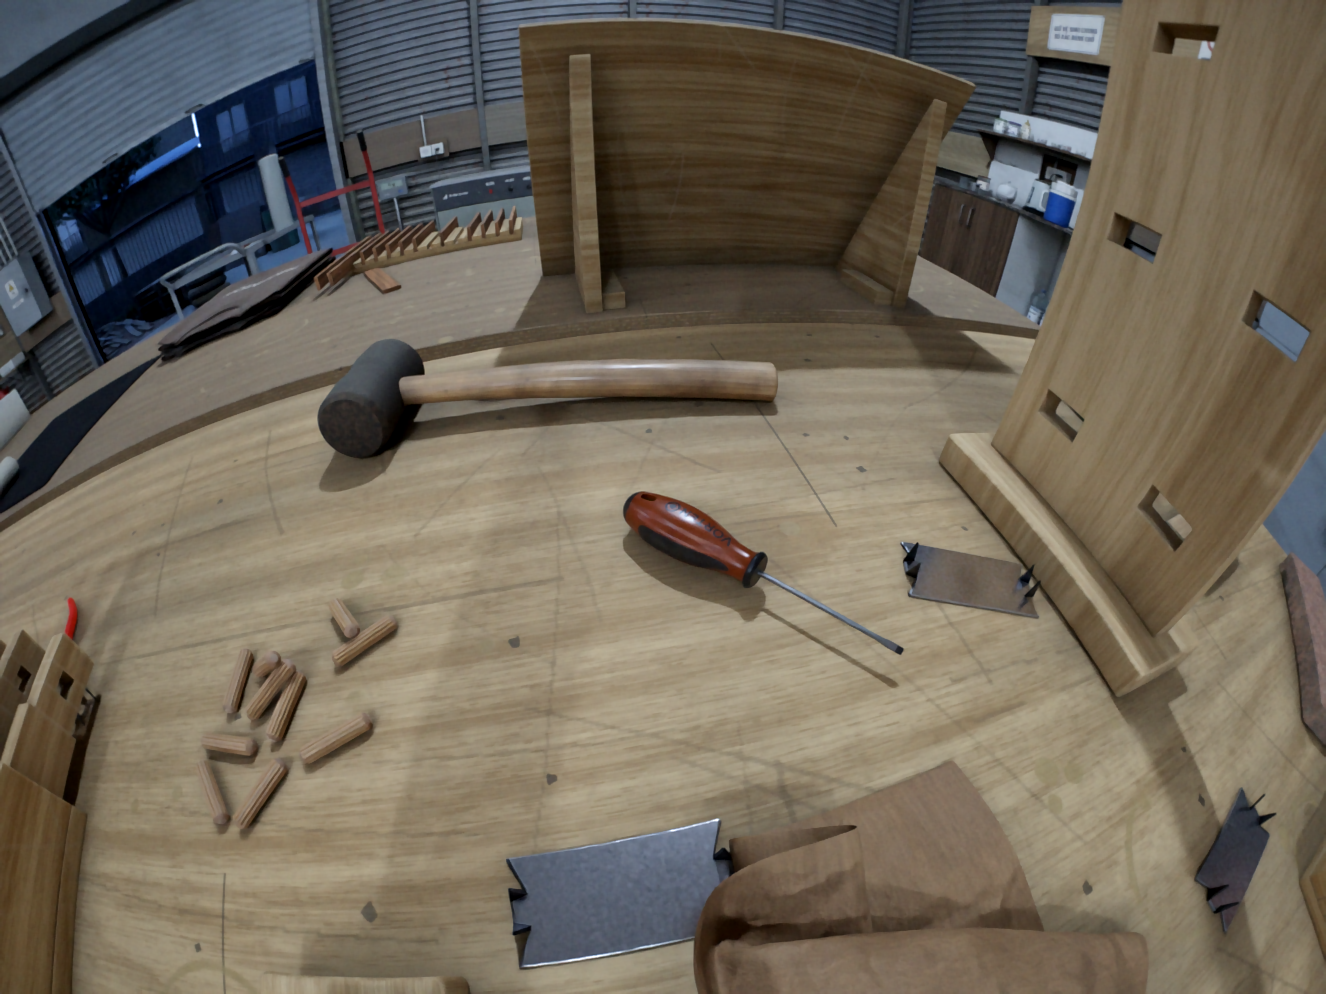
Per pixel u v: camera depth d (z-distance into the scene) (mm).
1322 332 68
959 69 2088
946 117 355
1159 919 126
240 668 193
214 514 277
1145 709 190
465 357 405
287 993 101
